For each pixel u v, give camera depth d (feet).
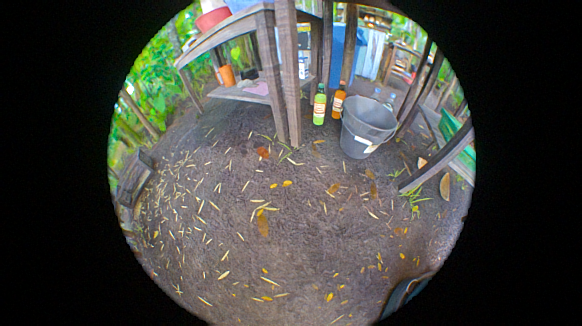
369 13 3.790
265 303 0.837
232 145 2.494
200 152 2.483
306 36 4.144
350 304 0.716
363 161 2.015
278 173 2.017
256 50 2.585
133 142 2.842
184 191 1.884
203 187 1.931
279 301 0.865
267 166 2.113
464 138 0.364
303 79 2.282
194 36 1.345
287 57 1.004
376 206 1.524
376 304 0.592
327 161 2.080
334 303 0.777
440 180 1.462
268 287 1.001
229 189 1.893
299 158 2.161
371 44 3.053
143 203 1.630
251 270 1.149
